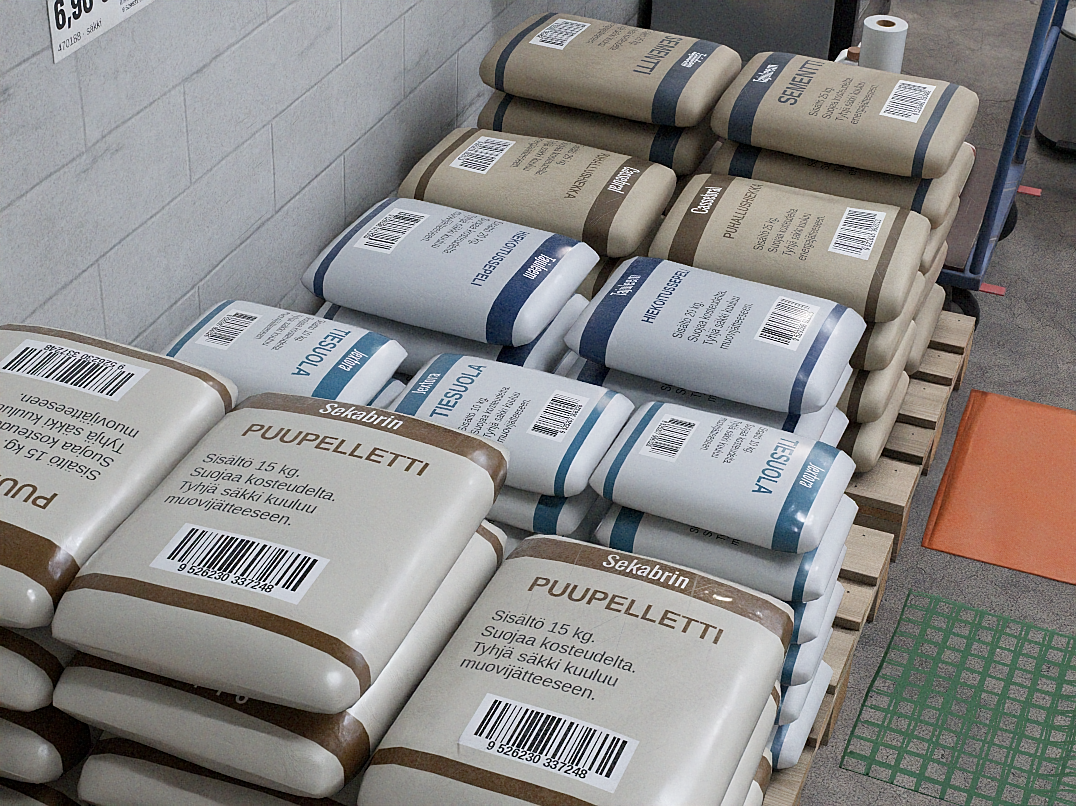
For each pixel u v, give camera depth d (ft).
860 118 12.474
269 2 11.159
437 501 7.633
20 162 9.107
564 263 10.943
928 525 12.660
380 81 12.984
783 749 9.839
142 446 7.936
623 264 11.047
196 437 8.199
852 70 13.074
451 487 7.724
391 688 7.430
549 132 13.233
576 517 9.614
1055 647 11.630
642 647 7.525
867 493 12.148
